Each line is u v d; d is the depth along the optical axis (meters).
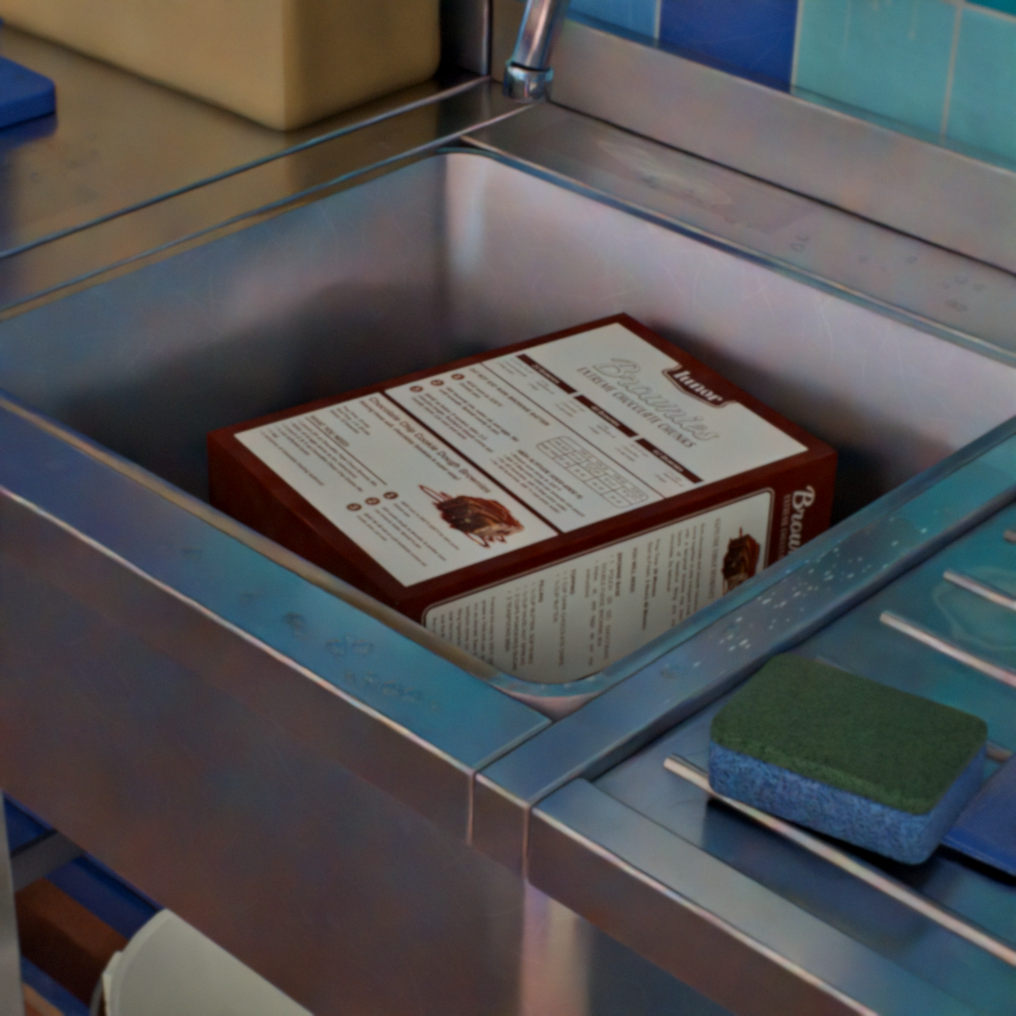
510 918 1.057
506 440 1.286
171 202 1.400
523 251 1.482
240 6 1.475
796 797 0.919
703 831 0.929
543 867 0.934
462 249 1.512
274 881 1.178
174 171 1.439
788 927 0.870
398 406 1.315
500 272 1.504
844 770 0.903
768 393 1.383
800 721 0.931
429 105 1.541
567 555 1.202
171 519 1.099
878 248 1.374
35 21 1.617
